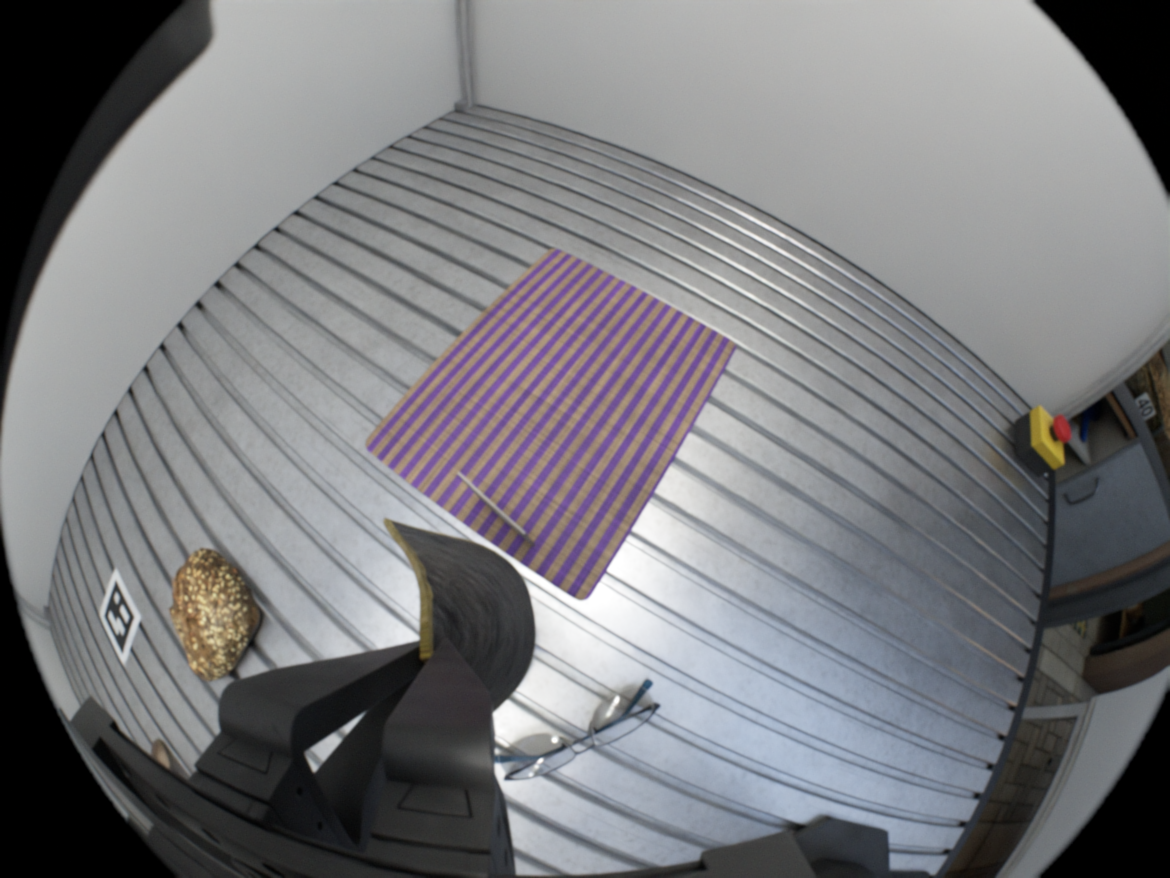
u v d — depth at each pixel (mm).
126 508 269
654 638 305
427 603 130
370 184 487
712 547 339
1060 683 1093
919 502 389
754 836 240
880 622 324
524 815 239
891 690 298
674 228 494
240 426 329
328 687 68
